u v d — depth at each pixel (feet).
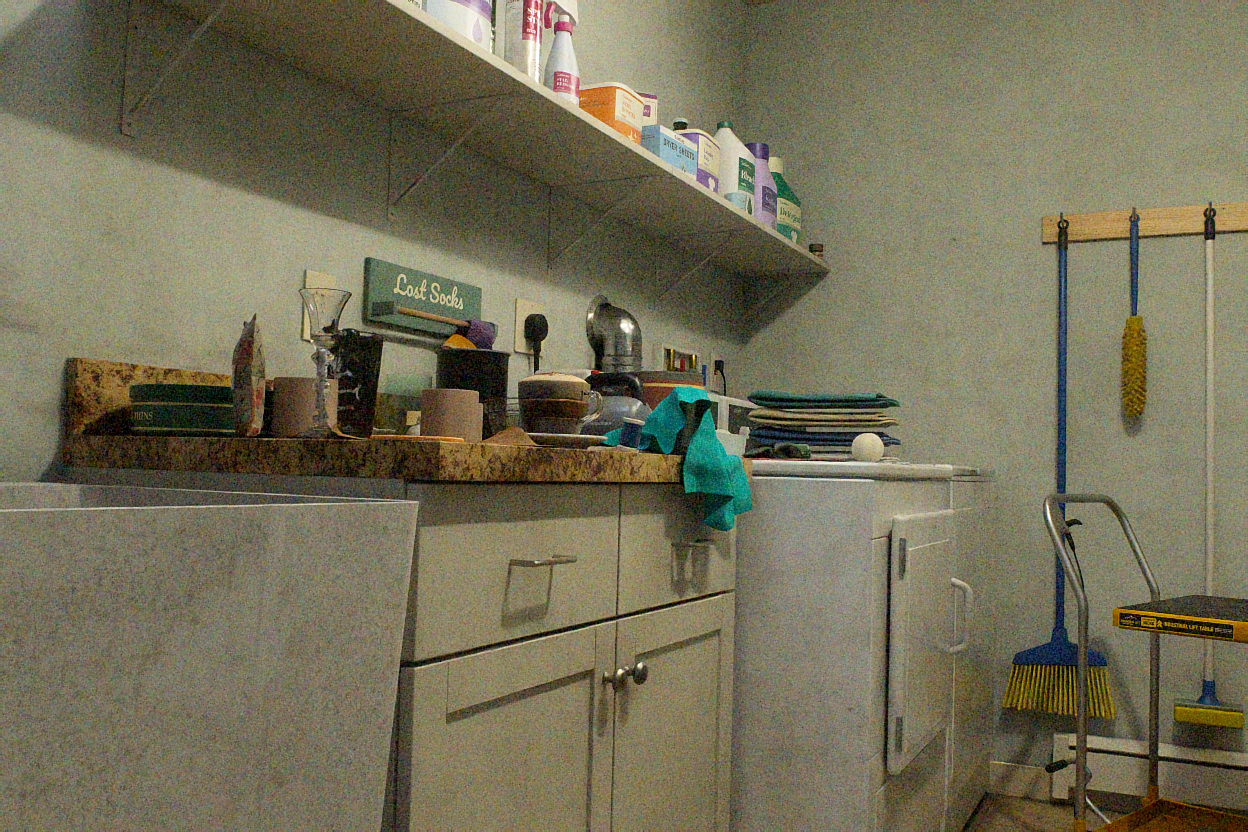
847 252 11.004
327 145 5.906
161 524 2.510
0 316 4.251
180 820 2.607
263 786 2.846
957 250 10.496
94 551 2.356
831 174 11.127
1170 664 9.439
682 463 5.339
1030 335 10.140
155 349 4.912
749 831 6.168
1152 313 9.664
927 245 10.633
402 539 3.302
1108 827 7.641
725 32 11.072
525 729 4.259
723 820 6.054
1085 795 7.465
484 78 5.790
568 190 8.093
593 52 8.582
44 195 4.417
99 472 4.386
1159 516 9.547
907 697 6.215
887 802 6.230
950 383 10.458
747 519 6.281
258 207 5.463
